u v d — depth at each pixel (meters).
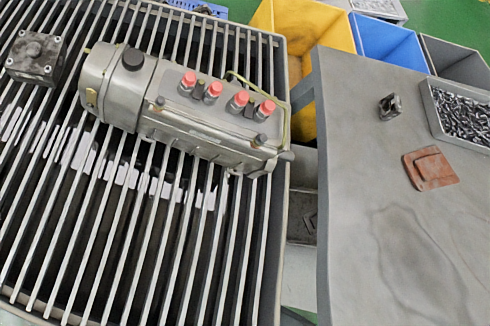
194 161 0.516
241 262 0.402
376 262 0.378
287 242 0.793
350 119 0.560
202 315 0.347
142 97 0.425
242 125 0.396
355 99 0.591
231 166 0.482
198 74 0.451
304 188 0.913
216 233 0.430
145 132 0.519
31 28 0.700
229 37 0.767
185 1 1.708
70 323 0.349
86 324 0.349
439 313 0.342
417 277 0.365
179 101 0.420
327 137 0.536
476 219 0.416
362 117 0.561
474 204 0.431
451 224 0.410
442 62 1.175
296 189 0.932
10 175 0.481
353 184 0.469
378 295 0.351
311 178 1.018
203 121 0.403
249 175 0.472
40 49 0.571
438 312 0.343
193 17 0.736
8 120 0.555
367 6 1.231
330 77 0.630
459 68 1.116
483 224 0.412
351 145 0.521
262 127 0.393
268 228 0.471
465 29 1.813
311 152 1.089
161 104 0.402
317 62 0.668
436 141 0.511
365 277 0.366
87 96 0.459
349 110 0.574
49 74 0.551
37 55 0.568
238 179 0.490
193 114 0.408
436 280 0.363
